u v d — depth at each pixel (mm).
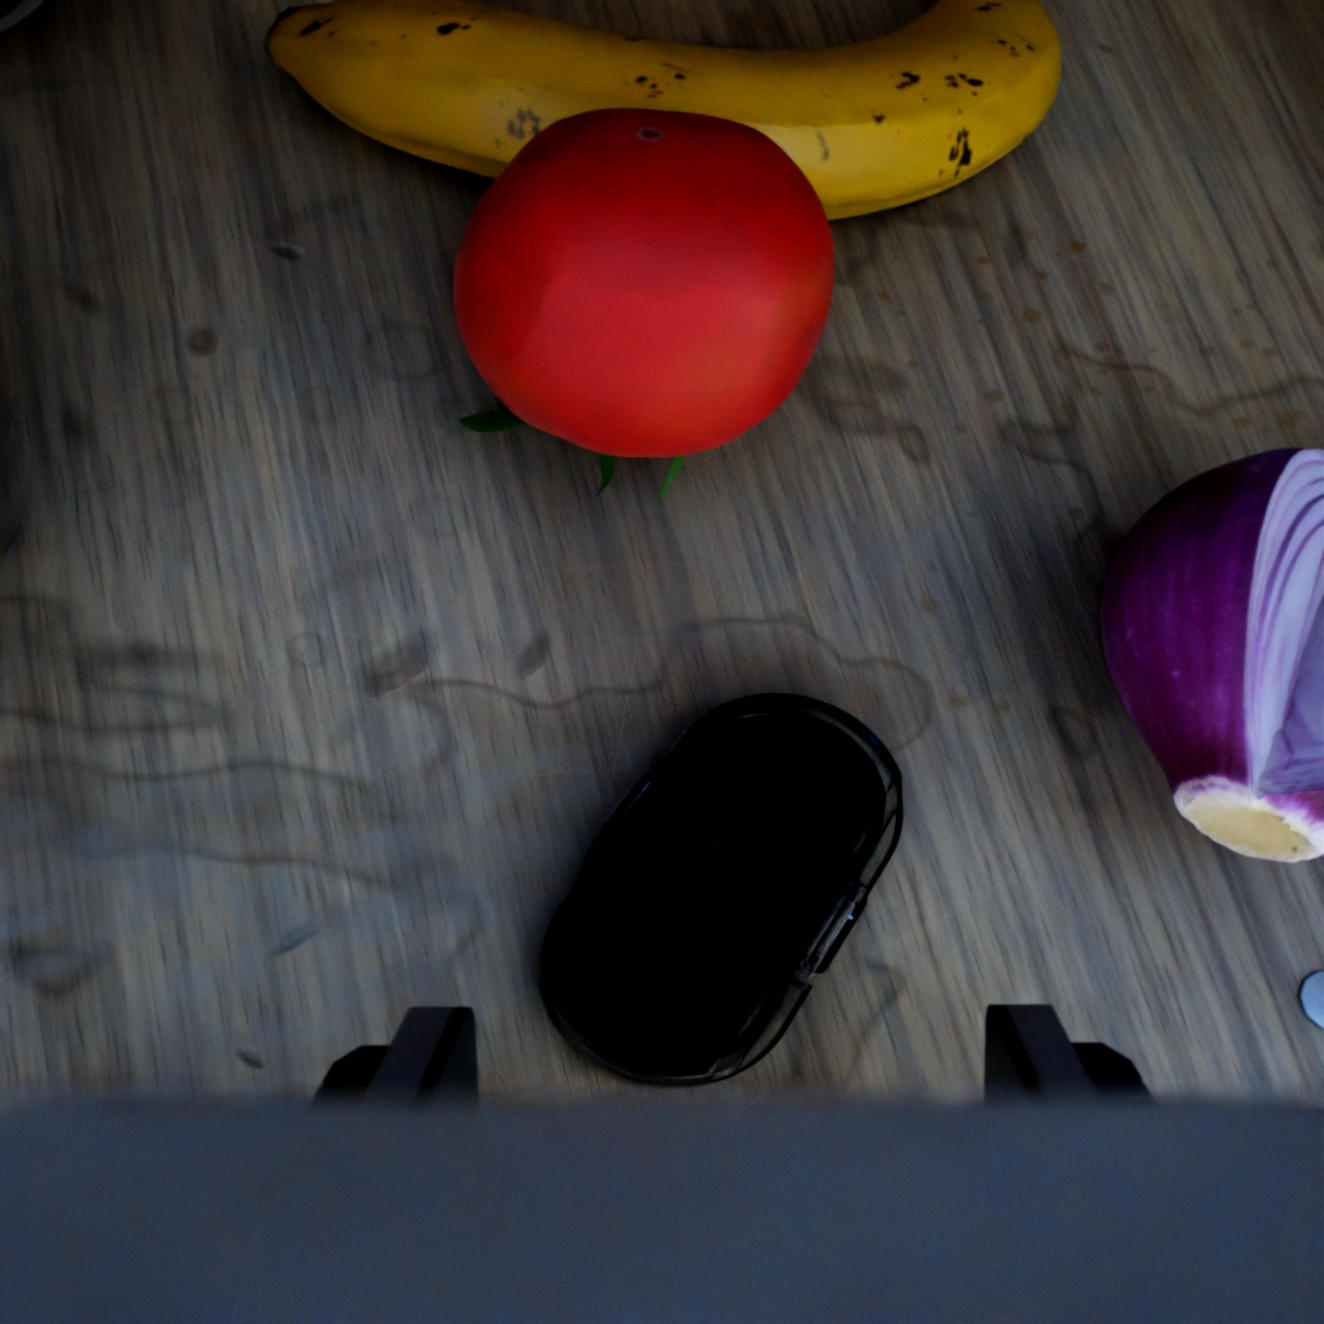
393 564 290
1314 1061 292
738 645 299
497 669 286
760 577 306
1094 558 325
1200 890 301
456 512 297
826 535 313
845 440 323
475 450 303
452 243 320
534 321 257
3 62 313
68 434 286
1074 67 380
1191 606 265
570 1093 260
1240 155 381
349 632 283
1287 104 392
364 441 298
